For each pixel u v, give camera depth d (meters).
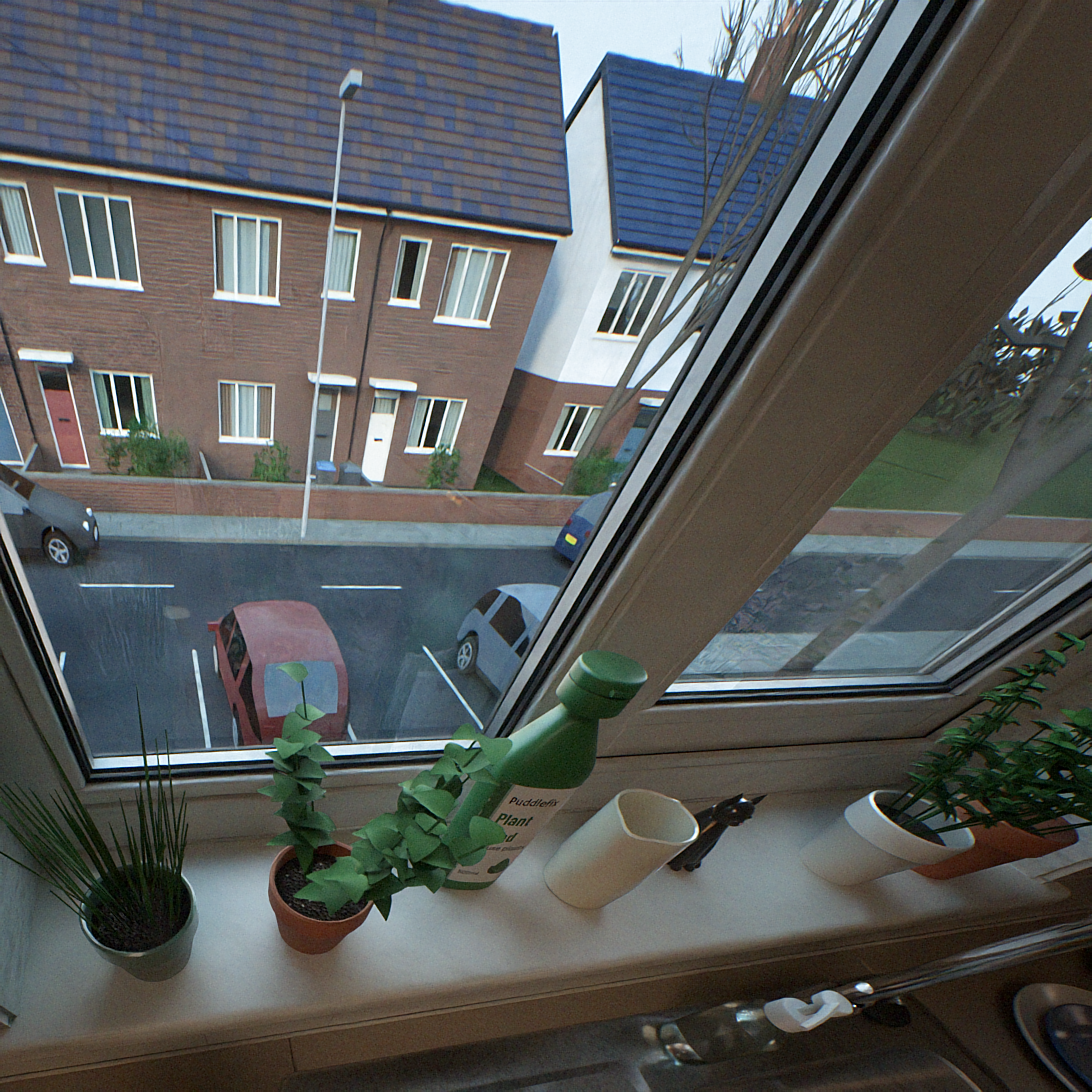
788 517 0.279
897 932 0.581
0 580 0.234
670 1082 0.479
